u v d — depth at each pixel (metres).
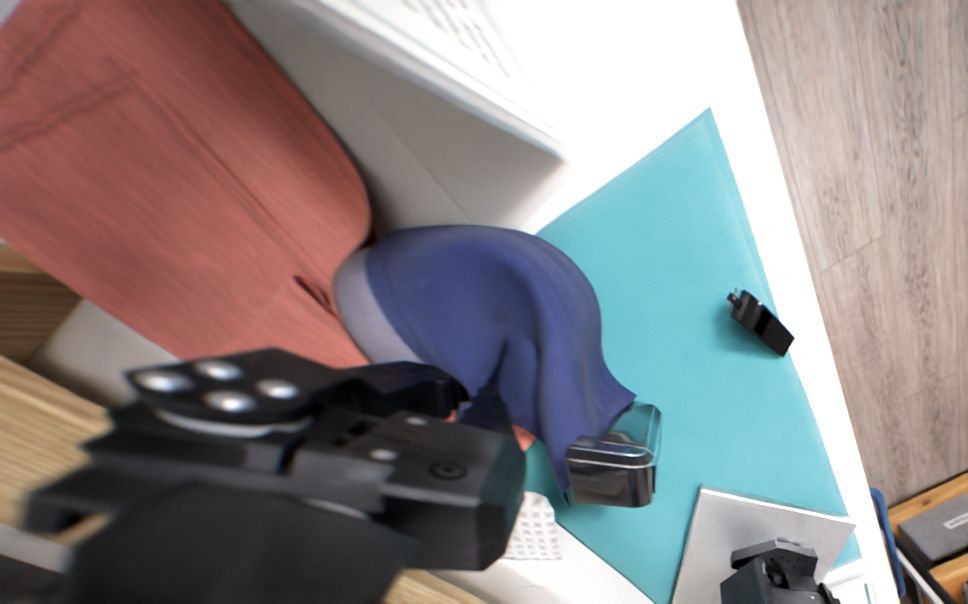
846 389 0.957
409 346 0.132
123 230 0.138
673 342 0.199
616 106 0.142
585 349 0.160
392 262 0.121
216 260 0.147
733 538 0.292
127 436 0.063
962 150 0.680
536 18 0.126
